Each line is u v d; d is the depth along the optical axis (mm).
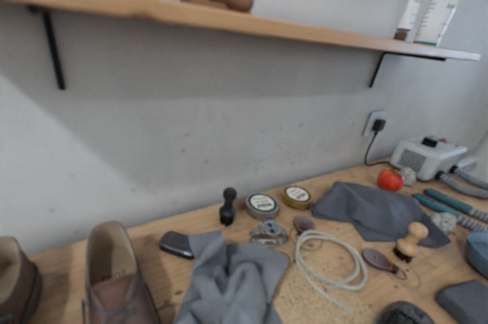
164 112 438
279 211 588
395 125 917
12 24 295
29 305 321
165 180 506
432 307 416
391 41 402
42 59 322
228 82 476
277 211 561
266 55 492
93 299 282
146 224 500
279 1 453
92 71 355
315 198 654
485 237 531
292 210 598
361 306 397
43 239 433
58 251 422
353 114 743
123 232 382
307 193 627
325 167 800
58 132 369
